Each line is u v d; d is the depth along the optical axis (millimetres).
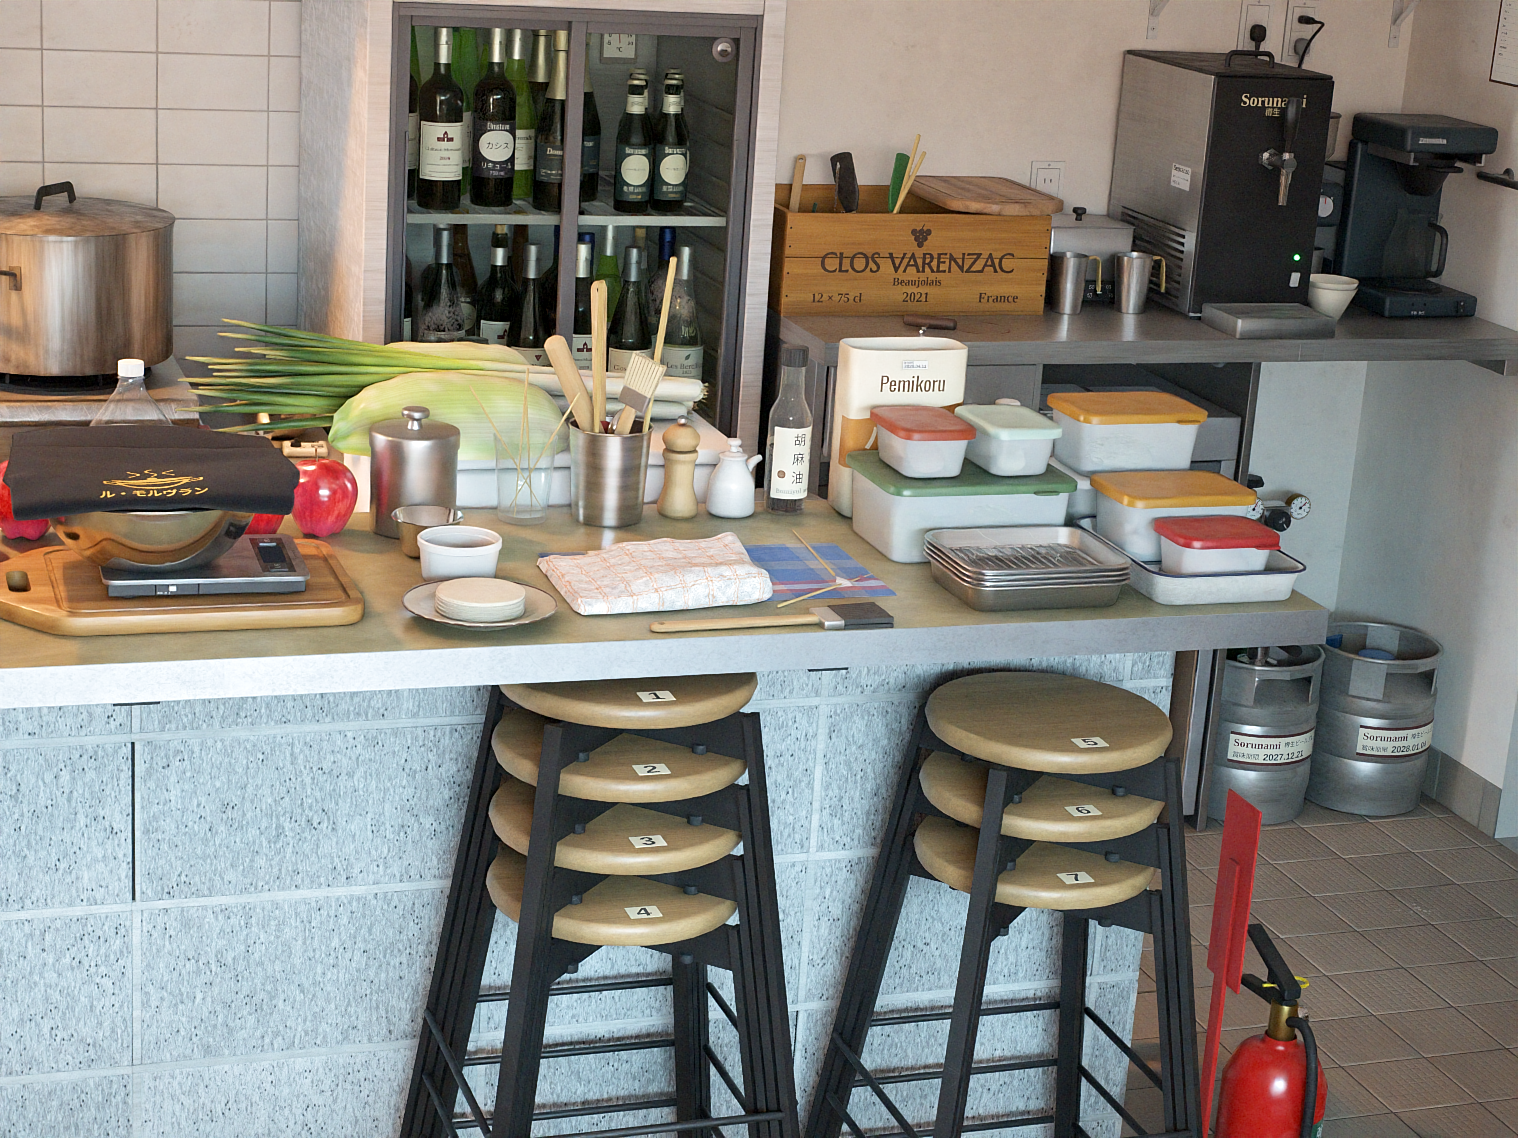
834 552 3046
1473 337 4856
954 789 2966
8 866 2892
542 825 2699
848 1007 3205
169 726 2905
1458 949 4561
